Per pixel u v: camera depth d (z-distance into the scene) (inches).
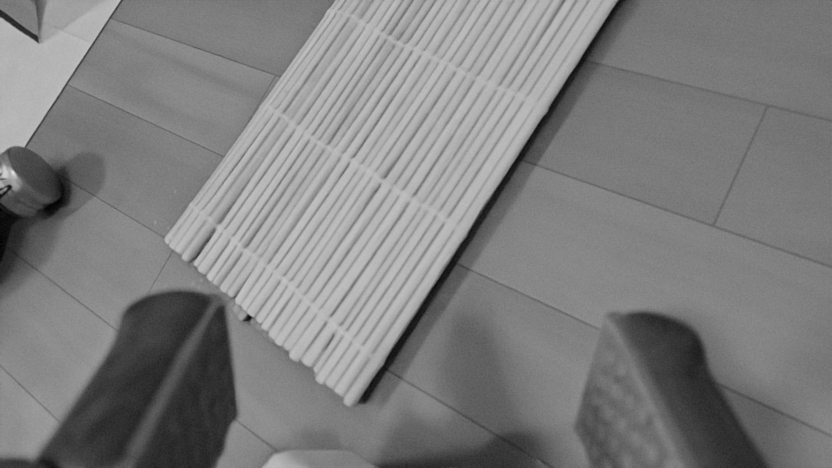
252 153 9.87
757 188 7.30
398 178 8.86
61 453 2.49
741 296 6.99
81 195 11.69
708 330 7.00
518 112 8.41
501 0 9.18
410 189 8.66
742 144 7.53
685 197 7.58
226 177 9.93
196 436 3.09
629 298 7.42
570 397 7.30
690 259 7.32
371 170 9.04
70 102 12.78
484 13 9.19
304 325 8.51
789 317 6.74
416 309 8.04
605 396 3.52
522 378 7.58
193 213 9.84
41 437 10.09
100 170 11.73
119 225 11.05
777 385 6.58
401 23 9.79
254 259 9.35
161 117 11.59
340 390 7.87
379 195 8.83
